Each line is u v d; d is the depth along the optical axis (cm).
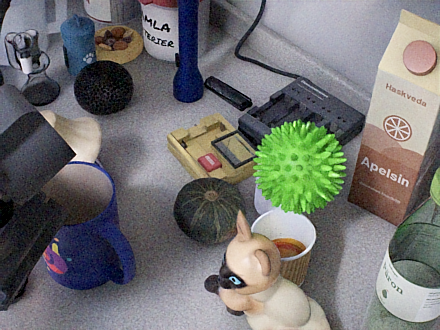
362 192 75.7
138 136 84.0
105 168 80.2
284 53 91.9
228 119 86.6
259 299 59.7
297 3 87.6
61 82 90.5
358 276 71.1
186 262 71.6
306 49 90.7
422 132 65.8
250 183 79.4
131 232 74.0
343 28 83.7
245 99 86.8
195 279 70.2
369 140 70.6
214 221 68.7
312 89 86.9
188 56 84.1
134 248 72.5
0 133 42.9
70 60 89.2
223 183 71.7
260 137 81.4
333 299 69.1
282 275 66.3
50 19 100.4
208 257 72.1
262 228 68.7
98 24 99.8
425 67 61.6
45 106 87.2
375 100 67.0
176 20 88.5
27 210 54.6
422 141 66.5
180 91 87.4
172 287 69.4
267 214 68.0
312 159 63.2
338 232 75.0
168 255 72.1
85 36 86.4
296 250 70.3
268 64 94.5
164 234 74.0
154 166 80.7
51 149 45.4
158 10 87.9
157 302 68.1
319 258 72.5
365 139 70.8
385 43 79.7
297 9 88.2
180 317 67.0
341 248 73.5
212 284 60.9
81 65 89.5
